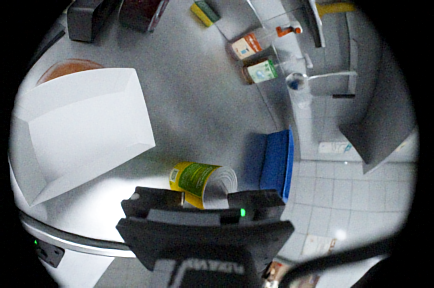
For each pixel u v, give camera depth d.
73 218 0.082
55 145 0.072
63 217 0.070
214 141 0.295
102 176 0.123
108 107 0.125
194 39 0.233
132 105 0.140
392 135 0.138
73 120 0.089
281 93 0.503
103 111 0.121
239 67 0.399
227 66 0.339
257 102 0.514
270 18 0.228
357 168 0.665
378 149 0.236
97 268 0.117
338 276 0.346
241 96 0.400
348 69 0.232
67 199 0.080
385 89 0.130
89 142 0.109
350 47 0.158
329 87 0.353
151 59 0.165
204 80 0.266
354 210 0.556
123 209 0.058
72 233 0.074
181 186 0.171
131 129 0.154
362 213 0.486
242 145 0.399
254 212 0.069
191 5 0.199
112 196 0.131
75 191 0.091
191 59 0.232
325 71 0.304
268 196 0.080
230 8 0.225
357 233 0.442
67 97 0.073
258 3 0.192
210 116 0.284
